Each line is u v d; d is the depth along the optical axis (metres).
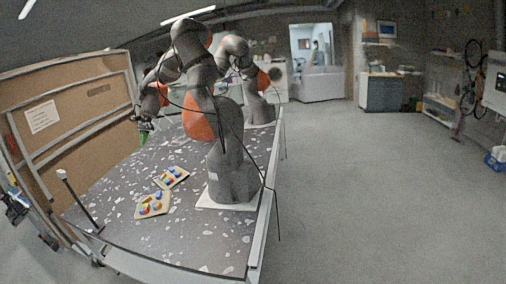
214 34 4.500
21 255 0.982
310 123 3.447
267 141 1.328
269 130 1.504
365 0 2.785
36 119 0.738
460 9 1.560
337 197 1.686
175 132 1.807
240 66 1.297
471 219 0.967
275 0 3.680
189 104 0.652
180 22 0.628
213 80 0.712
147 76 0.804
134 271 0.946
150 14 2.928
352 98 4.479
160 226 0.716
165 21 3.682
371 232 1.256
